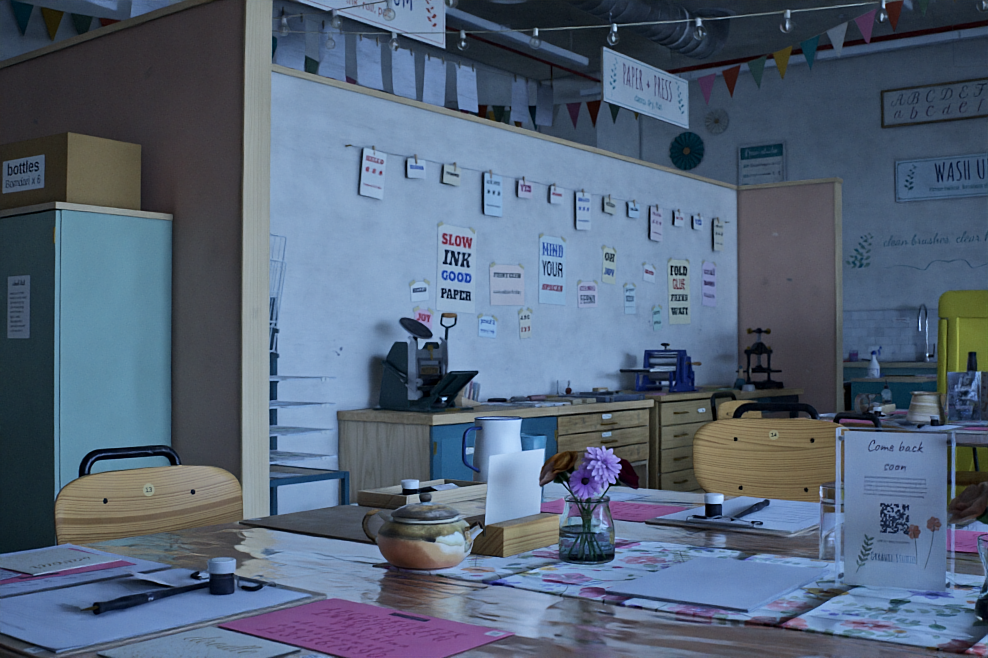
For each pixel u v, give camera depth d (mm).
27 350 3541
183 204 3768
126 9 7488
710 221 7827
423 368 4904
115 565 1359
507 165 5950
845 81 10226
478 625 1092
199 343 3703
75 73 4196
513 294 5974
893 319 9919
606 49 6857
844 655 971
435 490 2060
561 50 9014
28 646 979
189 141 3755
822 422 2635
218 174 3658
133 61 3964
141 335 3697
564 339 6358
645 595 1196
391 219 5228
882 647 995
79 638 1001
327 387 4889
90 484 1918
